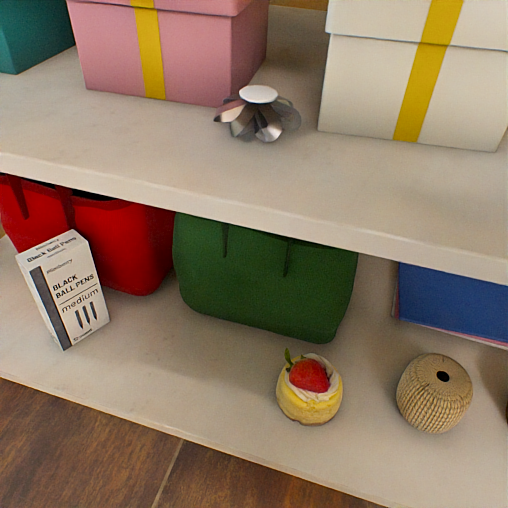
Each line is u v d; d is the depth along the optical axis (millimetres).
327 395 493
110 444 666
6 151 296
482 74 285
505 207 267
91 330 595
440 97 299
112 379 548
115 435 676
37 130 319
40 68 407
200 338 599
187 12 314
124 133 320
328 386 491
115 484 624
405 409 504
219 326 615
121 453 657
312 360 503
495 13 258
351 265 491
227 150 307
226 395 537
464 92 294
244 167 291
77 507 601
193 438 503
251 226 270
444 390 473
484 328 606
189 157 298
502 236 246
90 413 701
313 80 408
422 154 312
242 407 526
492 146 314
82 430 680
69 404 711
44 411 701
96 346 584
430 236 244
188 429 504
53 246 506
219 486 627
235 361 574
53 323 538
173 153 301
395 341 606
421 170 296
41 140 308
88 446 663
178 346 588
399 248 247
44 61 421
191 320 621
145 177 278
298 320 549
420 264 250
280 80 406
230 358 577
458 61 283
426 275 680
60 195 500
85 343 586
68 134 316
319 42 493
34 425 684
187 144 311
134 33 333
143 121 335
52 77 393
